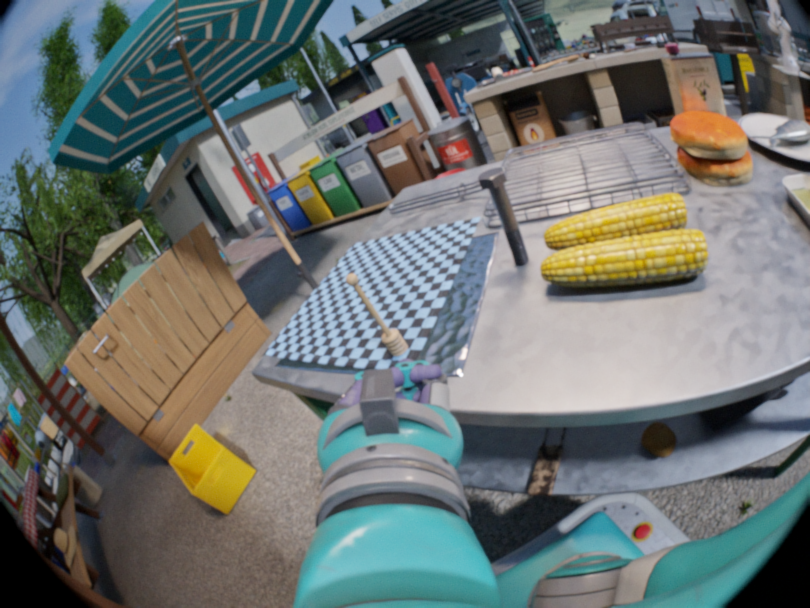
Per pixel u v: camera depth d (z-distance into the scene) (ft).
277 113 24.205
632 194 1.210
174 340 5.119
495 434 2.127
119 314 3.998
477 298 1.255
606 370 0.723
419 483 0.297
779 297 0.430
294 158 25.475
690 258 0.693
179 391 5.114
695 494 1.232
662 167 1.318
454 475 0.352
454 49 40.963
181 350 5.256
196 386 5.482
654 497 1.524
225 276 6.341
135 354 4.248
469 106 14.402
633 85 6.152
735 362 0.455
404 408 0.446
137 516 3.126
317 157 25.603
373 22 24.333
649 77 5.749
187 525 2.964
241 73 7.160
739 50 2.710
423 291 1.465
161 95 5.427
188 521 3.046
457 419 0.901
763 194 0.706
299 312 1.841
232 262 16.615
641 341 0.721
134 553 2.141
